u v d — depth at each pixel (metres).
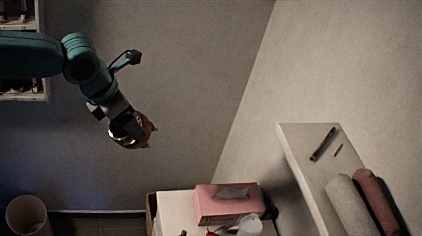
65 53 0.459
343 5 0.662
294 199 0.870
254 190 0.960
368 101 0.598
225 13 0.989
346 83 0.668
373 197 0.481
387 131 0.542
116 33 0.957
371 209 0.473
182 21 0.980
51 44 0.437
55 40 0.459
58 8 0.847
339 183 0.493
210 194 0.918
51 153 1.269
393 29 0.517
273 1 0.988
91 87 0.515
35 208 1.471
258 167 1.112
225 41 1.066
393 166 0.520
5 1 0.764
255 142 1.142
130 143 0.667
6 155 1.219
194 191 0.952
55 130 1.182
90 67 0.478
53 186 1.435
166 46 1.033
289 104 0.917
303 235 0.808
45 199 1.503
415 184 0.461
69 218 1.652
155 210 1.665
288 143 0.606
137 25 0.955
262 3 0.987
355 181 0.522
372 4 0.568
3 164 1.255
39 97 0.966
